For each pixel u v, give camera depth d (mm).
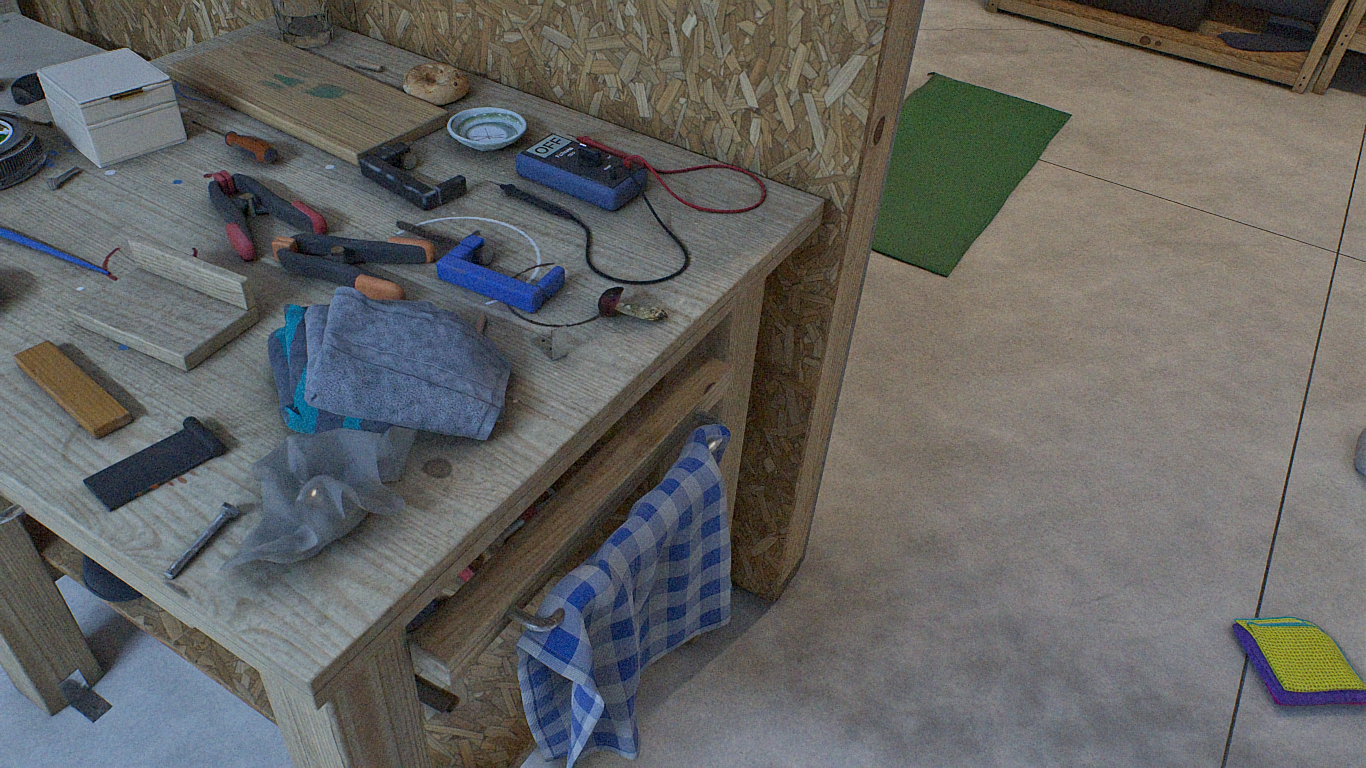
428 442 864
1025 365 2300
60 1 1796
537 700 1014
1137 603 1804
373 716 867
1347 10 3657
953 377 2251
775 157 1249
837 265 1286
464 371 871
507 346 968
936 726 1592
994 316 2436
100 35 1894
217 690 1557
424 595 771
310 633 714
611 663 1005
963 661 1687
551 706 1056
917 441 2085
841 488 1970
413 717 930
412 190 1131
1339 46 3470
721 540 1120
